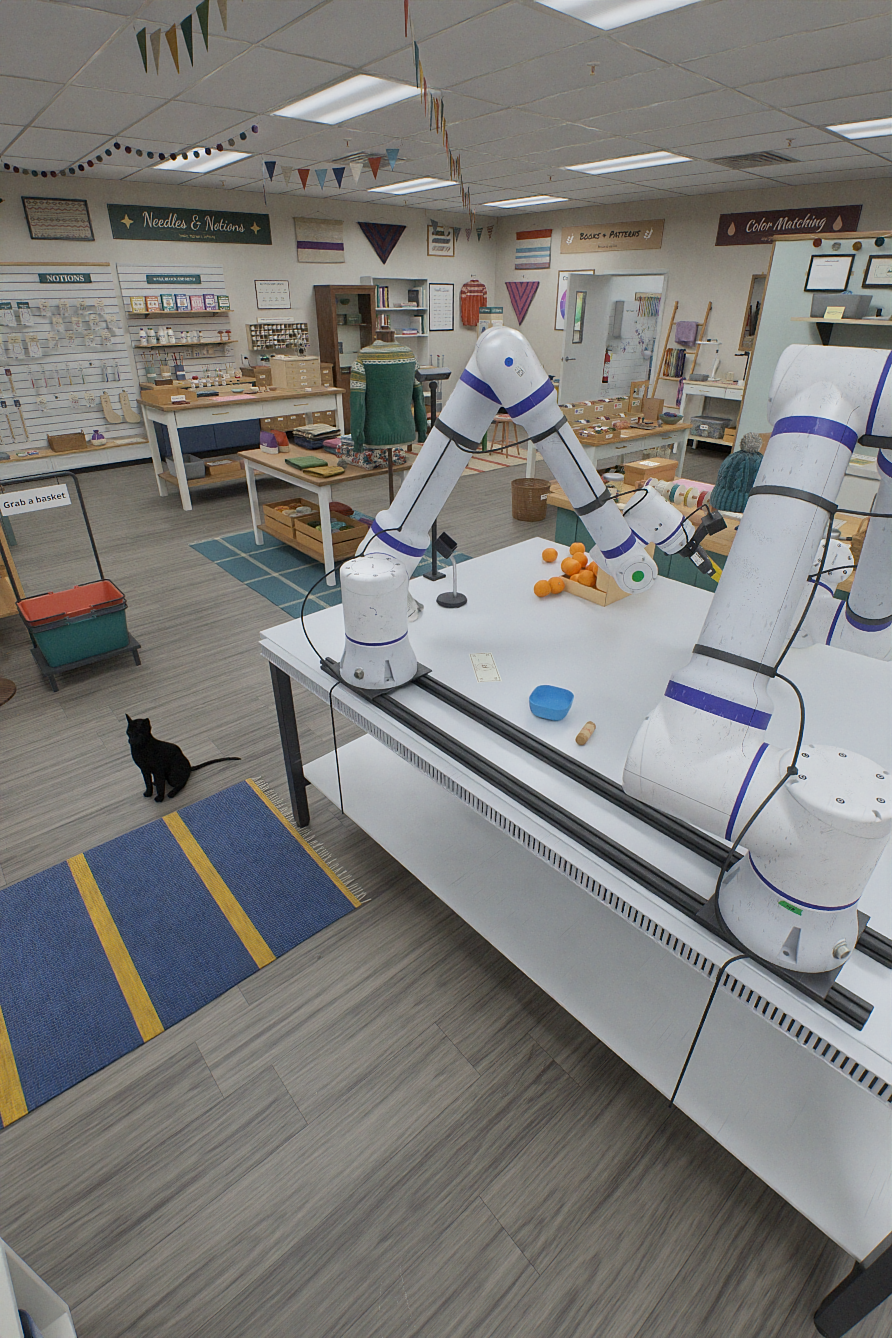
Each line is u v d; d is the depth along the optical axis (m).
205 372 7.628
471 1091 1.511
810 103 3.819
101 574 3.290
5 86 3.503
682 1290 1.183
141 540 5.005
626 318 9.105
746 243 7.005
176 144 4.984
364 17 2.760
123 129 4.490
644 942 1.609
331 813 2.348
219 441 7.593
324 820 2.316
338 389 6.215
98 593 3.276
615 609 2.055
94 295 6.595
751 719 0.905
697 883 1.087
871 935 0.962
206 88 3.676
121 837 2.226
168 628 3.661
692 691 0.930
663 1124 1.445
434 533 2.196
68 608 3.203
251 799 2.404
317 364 6.383
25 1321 0.989
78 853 2.164
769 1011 0.910
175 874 2.084
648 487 1.595
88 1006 1.681
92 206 6.297
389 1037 1.626
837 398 0.878
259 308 7.753
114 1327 1.128
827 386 0.882
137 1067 1.550
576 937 1.624
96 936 1.872
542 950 1.591
